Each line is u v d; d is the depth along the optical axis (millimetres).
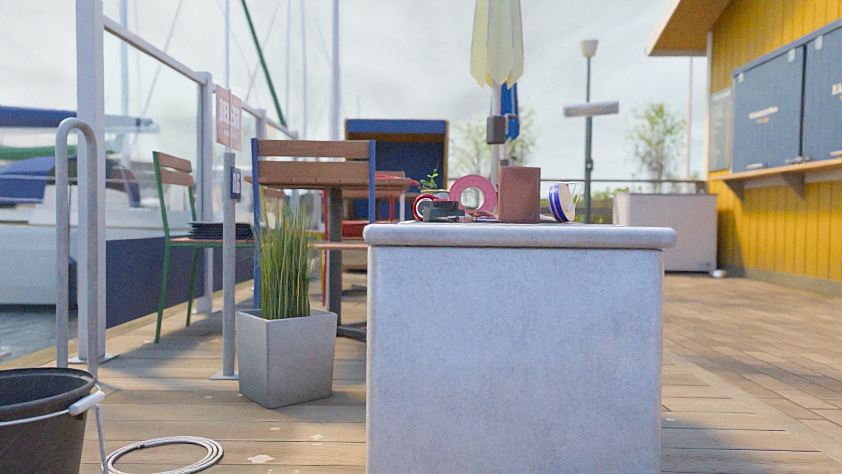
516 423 1075
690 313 3804
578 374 1072
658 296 1069
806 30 5308
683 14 6872
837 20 4837
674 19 6952
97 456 1461
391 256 1070
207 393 1972
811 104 5155
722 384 2162
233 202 2159
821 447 1578
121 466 1400
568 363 1071
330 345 1928
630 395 1072
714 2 6686
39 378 1209
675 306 4117
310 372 1890
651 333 1068
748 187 6190
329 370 1933
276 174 2255
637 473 1075
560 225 1124
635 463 1075
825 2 5068
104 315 2441
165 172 2753
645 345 1069
